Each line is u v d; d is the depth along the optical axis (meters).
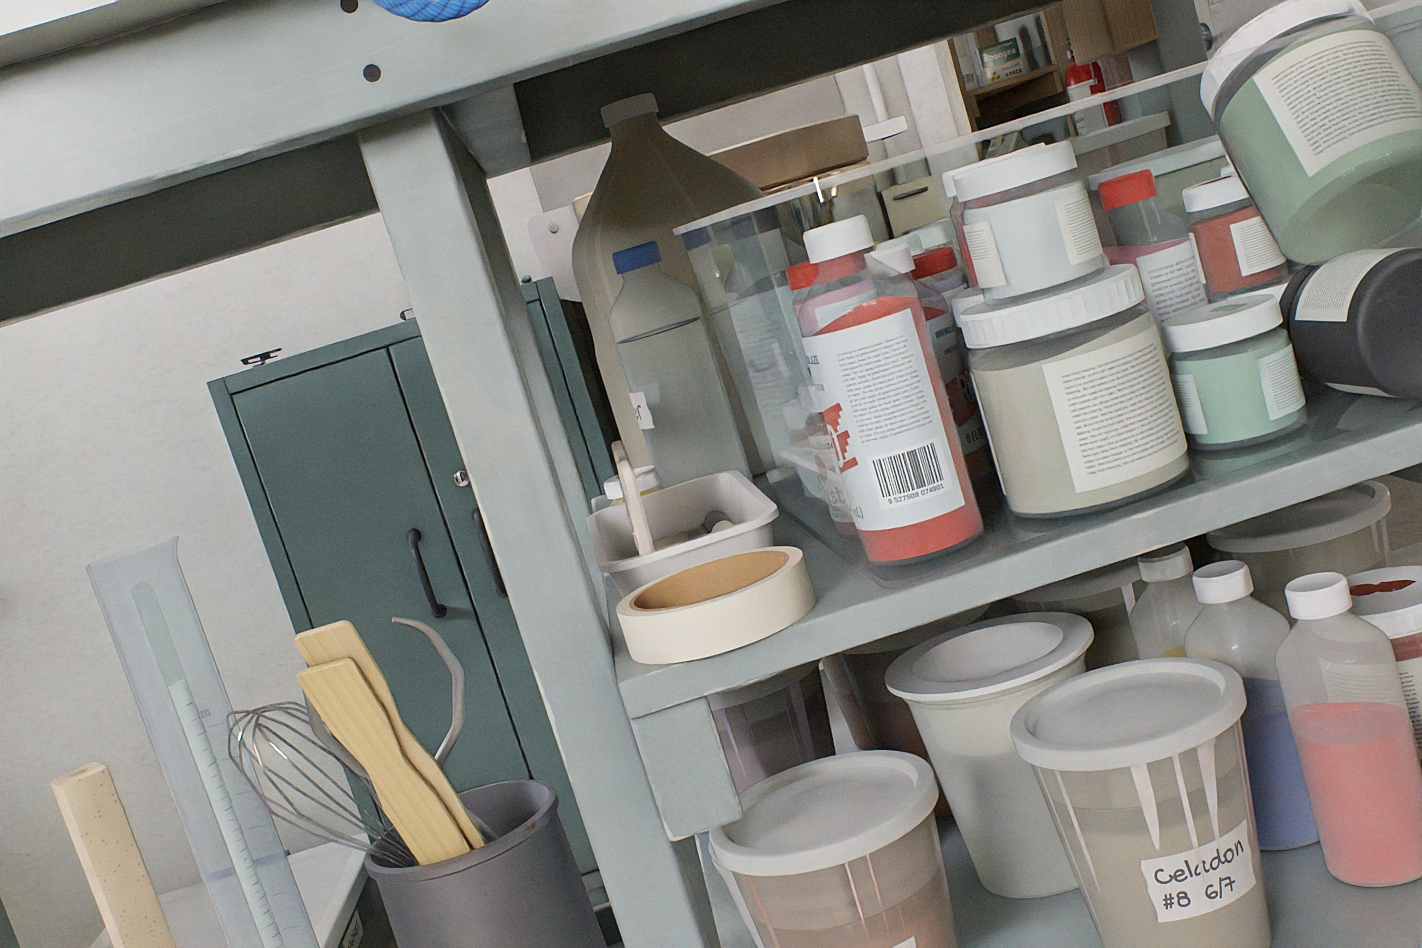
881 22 1.222
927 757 1.072
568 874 0.812
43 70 0.653
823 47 1.220
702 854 1.149
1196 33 1.182
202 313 2.332
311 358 2.063
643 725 0.715
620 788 0.757
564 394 2.107
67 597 2.362
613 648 0.775
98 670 2.381
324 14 0.661
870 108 2.405
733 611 0.703
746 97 1.222
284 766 2.432
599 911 0.906
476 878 0.775
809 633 0.714
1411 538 2.735
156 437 2.347
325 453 2.081
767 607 0.709
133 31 0.655
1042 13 4.649
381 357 2.073
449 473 2.103
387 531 2.103
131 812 2.414
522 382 0.729
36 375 2.317
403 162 0.708
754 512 0.873
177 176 0.672
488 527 0.735
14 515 2.338
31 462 2.332
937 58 2.396
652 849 0.762
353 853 2.317
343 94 0.666
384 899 0.803
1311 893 0.843
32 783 2.392
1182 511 0.724
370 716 0.707
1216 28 3.451
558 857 0.807
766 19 1.213
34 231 1.182
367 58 0.665
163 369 2.336
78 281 1.190
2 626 2.357
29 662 2.368
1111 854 0.777
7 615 2.356
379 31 0.664
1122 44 1.164
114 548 2.361
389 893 0.792
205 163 0.665
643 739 0.715
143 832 2.420
